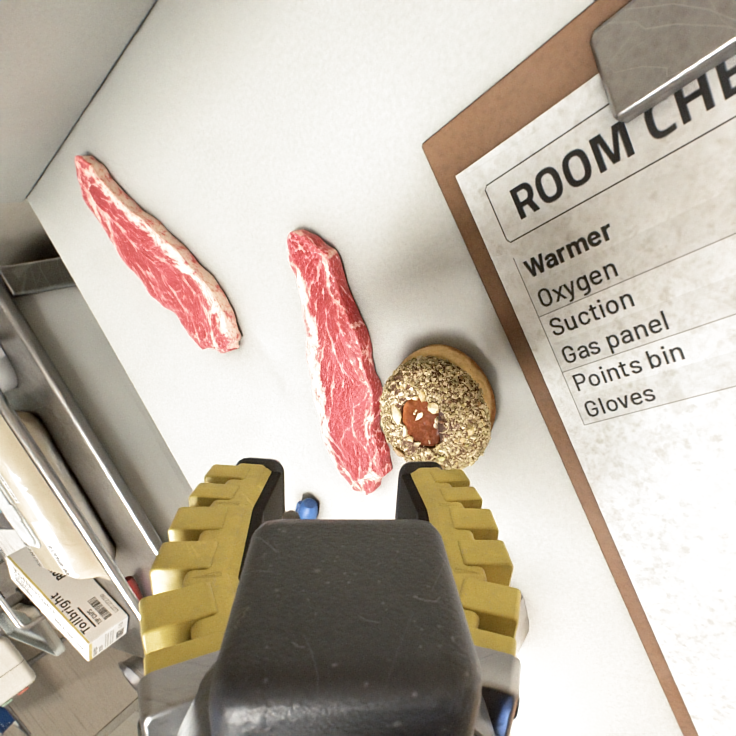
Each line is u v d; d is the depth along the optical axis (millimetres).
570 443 212
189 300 289
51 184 327
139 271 301
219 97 229
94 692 3359
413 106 186
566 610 259
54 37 218
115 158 284
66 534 478
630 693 262
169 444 402
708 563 202
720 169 145
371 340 246
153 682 73
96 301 363
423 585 50
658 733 265
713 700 231
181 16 220
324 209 227
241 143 234
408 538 57
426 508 133
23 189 332
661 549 210
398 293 226
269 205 242
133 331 355
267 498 130
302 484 331
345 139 206
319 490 324
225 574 99
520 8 156
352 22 184
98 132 281
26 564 593
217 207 260
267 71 211
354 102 197
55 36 218
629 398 189
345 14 184
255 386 310
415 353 224
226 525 114
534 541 250
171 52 232
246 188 244
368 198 213
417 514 131
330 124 207
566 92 157
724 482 184
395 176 202
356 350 241
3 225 419
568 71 155
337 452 283
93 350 462
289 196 233
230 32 211
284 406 304
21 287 417
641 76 138
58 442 474
